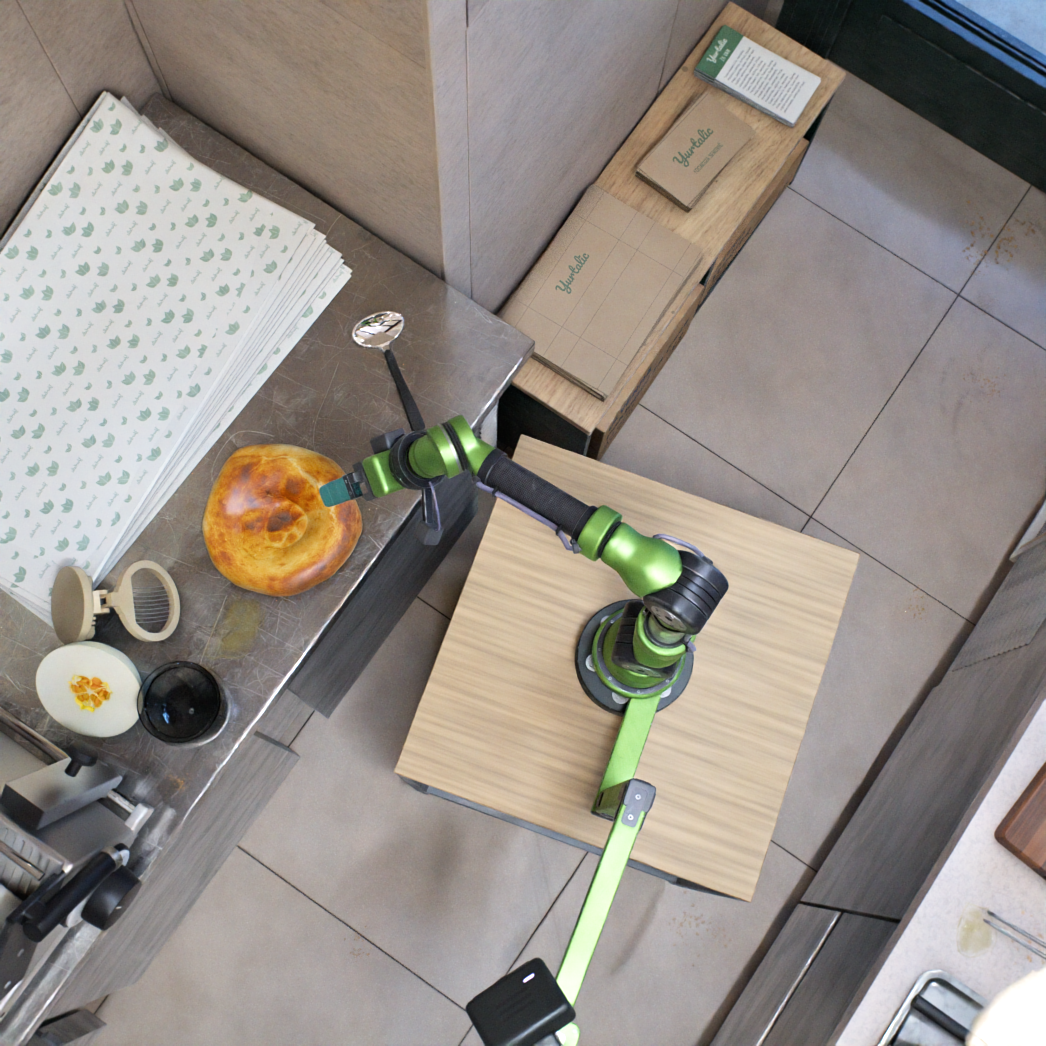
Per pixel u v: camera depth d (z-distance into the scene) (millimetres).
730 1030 2432
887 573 2848
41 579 1916
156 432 1966
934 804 2150
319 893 2682
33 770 1772
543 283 2475
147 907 2143
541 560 2077
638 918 2689
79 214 1978
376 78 1612
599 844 1991
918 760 2410
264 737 2264
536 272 2479
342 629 2180
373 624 2414
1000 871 1842
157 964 2646
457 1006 2645
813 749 2767
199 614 1925
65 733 1886
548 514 1536
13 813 1630
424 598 2811
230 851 2534
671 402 2914
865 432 2912
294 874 2688
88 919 1721
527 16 1680
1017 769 1872
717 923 2691
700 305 2889
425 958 2661
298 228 2038
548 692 2036
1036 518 2778
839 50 3043
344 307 2027
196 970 2645
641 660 1777
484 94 1714
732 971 2672
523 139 1985
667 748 2023
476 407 2000
